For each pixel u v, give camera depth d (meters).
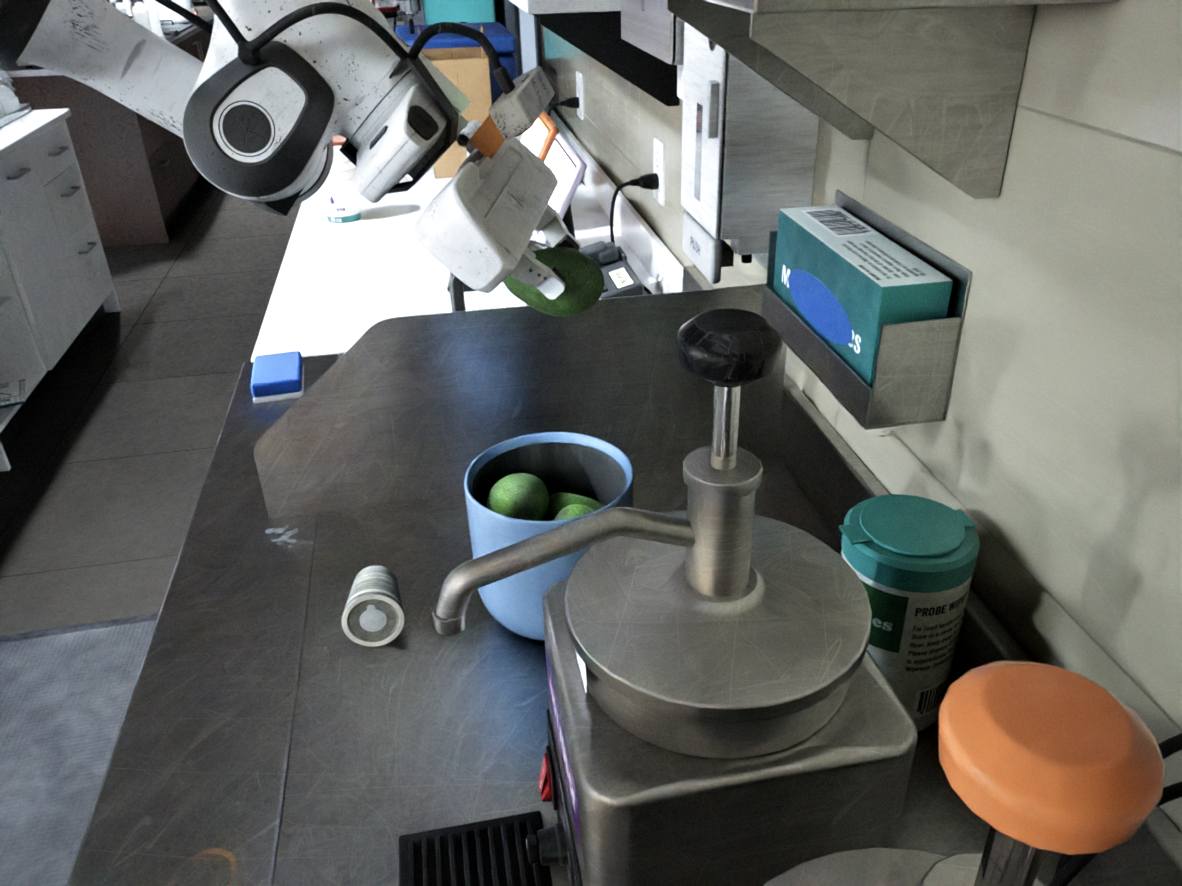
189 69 0.740
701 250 1.116
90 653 2.177
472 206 0.676
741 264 1.328
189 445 3.062
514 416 1.095
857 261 0.822
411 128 0.645
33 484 2.863
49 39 0.679
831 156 0.997
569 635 0.541
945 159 0.688
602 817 0.492
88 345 3.798
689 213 1.171
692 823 0.501
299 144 0.659
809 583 0.557
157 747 0.794
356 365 1.024
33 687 2.083
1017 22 0.649
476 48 2.603
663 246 1.715
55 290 3.450
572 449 0.937
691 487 0.504
